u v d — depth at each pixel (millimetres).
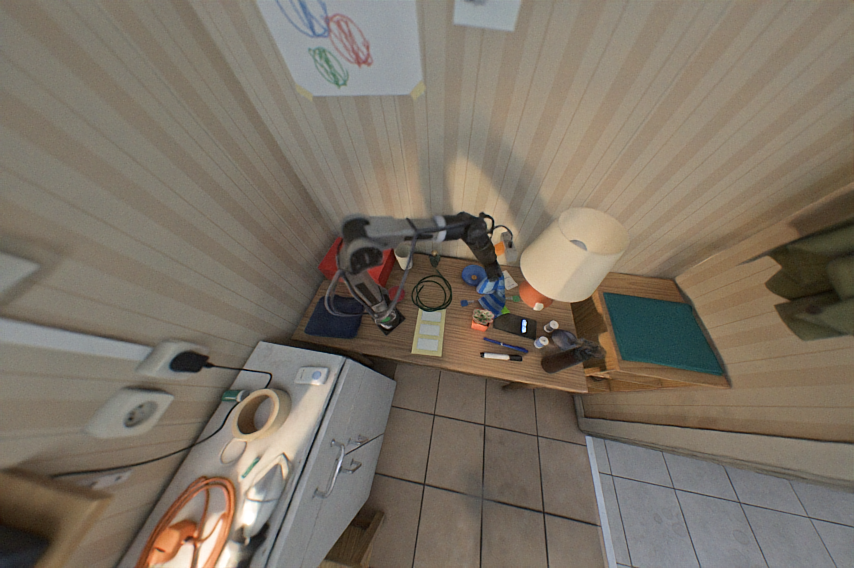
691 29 313
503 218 673
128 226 342
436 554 914
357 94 453
